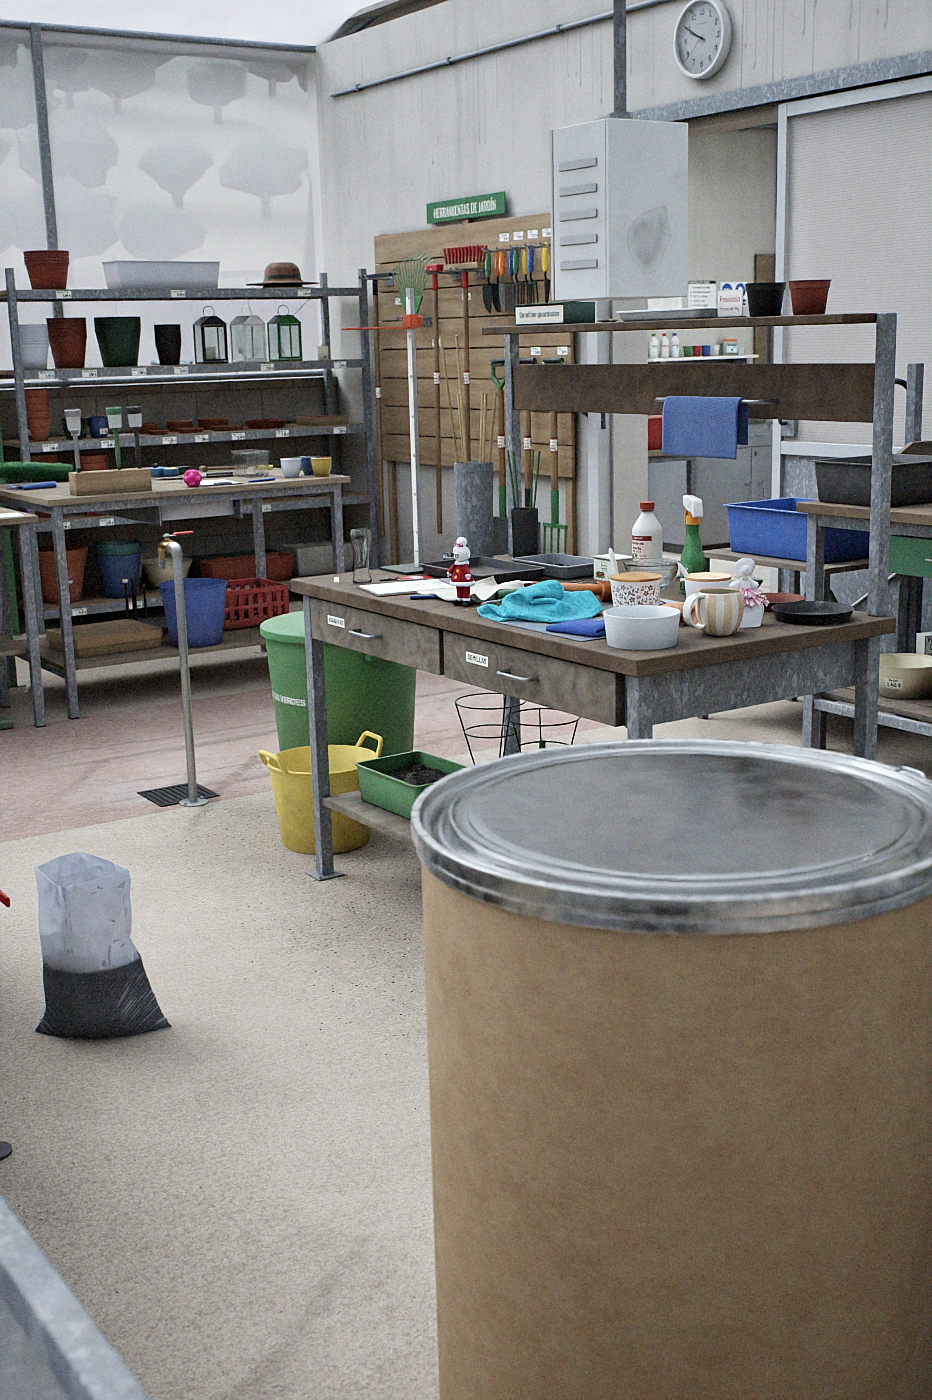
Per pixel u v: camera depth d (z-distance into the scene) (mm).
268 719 6058
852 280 5826
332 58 8733
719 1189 1471
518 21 7315
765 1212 1479
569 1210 1518
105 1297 2393
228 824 4742
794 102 5909
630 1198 1488
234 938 3829
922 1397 1659
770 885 1439
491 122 7601
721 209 10547
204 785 5171
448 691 6458
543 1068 1500
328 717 4689
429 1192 2663
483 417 4155
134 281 8027
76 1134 2892
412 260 8355
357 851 4458
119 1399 993
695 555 3639
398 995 3469
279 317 8611
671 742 1948
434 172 8065
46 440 7953
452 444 8208
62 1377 1052
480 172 7734
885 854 1519
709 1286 1494
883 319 3203
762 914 1402
